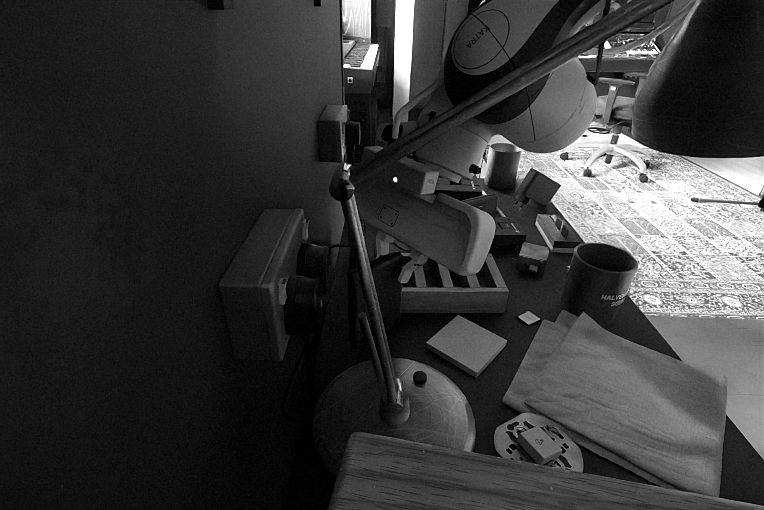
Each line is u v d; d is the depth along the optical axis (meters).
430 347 0.534
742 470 0.404
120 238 0.208
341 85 1.189
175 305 0.265
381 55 4.957
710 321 0.710
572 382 0.489
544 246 0.775
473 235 0.441
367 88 1.816
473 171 0.467
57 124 0.167
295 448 0.655
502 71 0.320
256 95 0.419
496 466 0.168
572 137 0.414
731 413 0.548
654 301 1.861
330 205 1.009
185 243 0.276
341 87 1.190
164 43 0.245
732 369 0.616
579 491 0.160
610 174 3.277
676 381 0.493
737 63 0.225
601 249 0.595
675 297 1.889
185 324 0.279
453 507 0.154
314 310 0.369
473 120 0.449
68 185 0.173
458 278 0.665
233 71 0.355
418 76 4.668
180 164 0.267
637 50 3.827
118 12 0.203
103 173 0.195
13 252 0.148
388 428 0.412
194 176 0.287
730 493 0.384
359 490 0.159
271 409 0.505
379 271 0.499
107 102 0.196
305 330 0.377
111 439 0.205
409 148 0.274
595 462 0.408
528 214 0.893
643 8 0.232
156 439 0.246
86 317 0.185
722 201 2.735
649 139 0.274
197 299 0.296
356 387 0.458
